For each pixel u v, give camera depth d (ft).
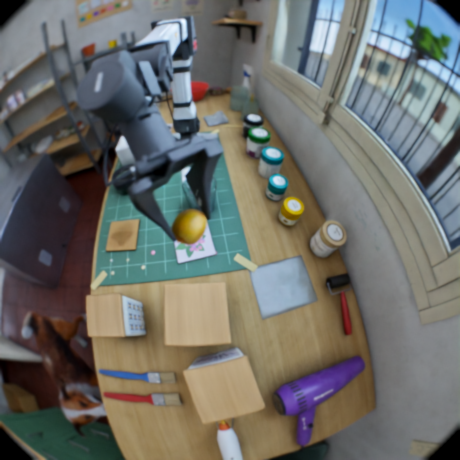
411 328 0.753
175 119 1.639
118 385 0.908
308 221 1.736
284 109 2.202
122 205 1.718
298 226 1.701
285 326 1.252
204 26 2.988
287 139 2.344
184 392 0.960
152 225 1.621
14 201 2.113
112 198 1.759
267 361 1.114
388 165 0.891
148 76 0.497
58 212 3.675
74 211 4.400
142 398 0.868
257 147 1.991
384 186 0.987
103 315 0.870
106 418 1.947
